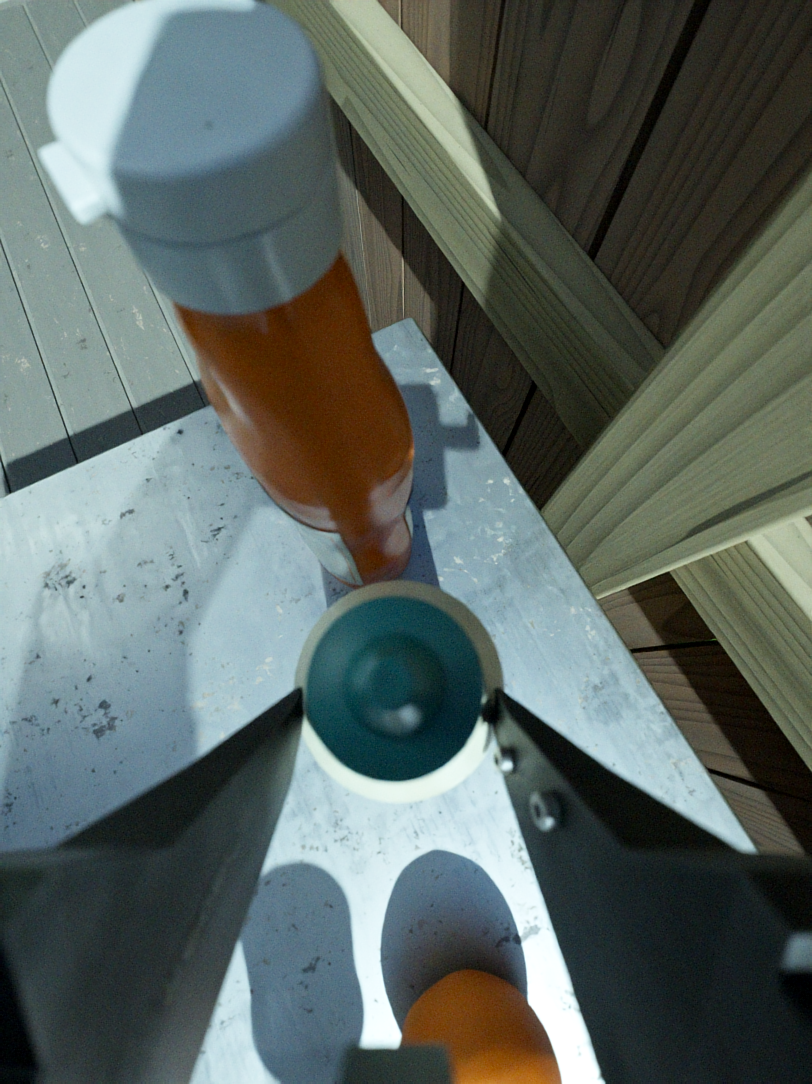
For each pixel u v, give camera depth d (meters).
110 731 0.233
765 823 0.457
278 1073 0.193
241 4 0.069
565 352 0.341
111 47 0.067
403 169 0.436
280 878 0.213
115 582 0.255
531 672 0.237
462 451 0.273
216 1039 0.197
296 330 0.092
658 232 0.274
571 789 0.076
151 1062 0.060
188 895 0.067
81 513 0.267
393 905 0.209
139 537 0.262
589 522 0.321
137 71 0.065
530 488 0.601
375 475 0.123
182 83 0.064
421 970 0.202
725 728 0.447
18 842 0.219
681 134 0.238
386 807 0.221
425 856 0.215
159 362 0.625
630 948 0.062
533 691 0.234
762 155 0.211
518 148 0.344
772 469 0.177
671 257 0.274
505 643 0.241
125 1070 0.056
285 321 0.090
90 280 0.667
